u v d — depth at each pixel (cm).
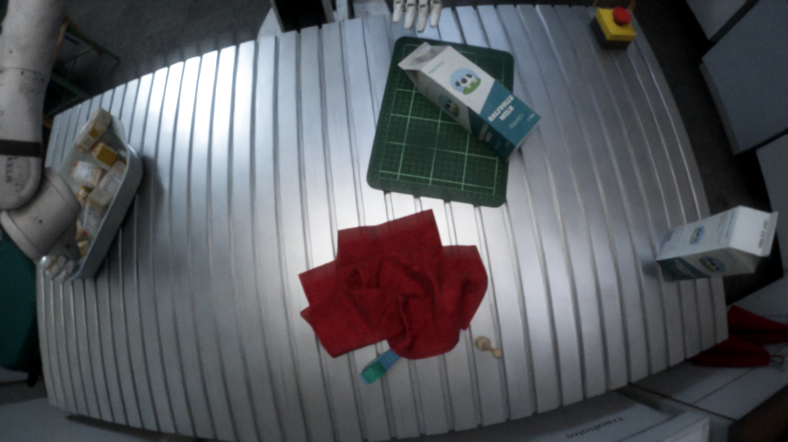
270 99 61.3
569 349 49.7
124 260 55.1
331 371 50.3
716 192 127.9
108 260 55.8
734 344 52.4
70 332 51.7
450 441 58.9
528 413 47.6
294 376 50.2
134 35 161.3
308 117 60.1
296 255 54.6
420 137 58.2
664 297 50.6
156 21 162.3
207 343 51.5
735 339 52.8
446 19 64.3
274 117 61.1
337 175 57.4
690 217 53.6
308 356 50.9
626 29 57.3
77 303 53.2
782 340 47.9
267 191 57.2
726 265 37.1
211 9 160.5
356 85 61.2
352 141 60.0
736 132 124.4
